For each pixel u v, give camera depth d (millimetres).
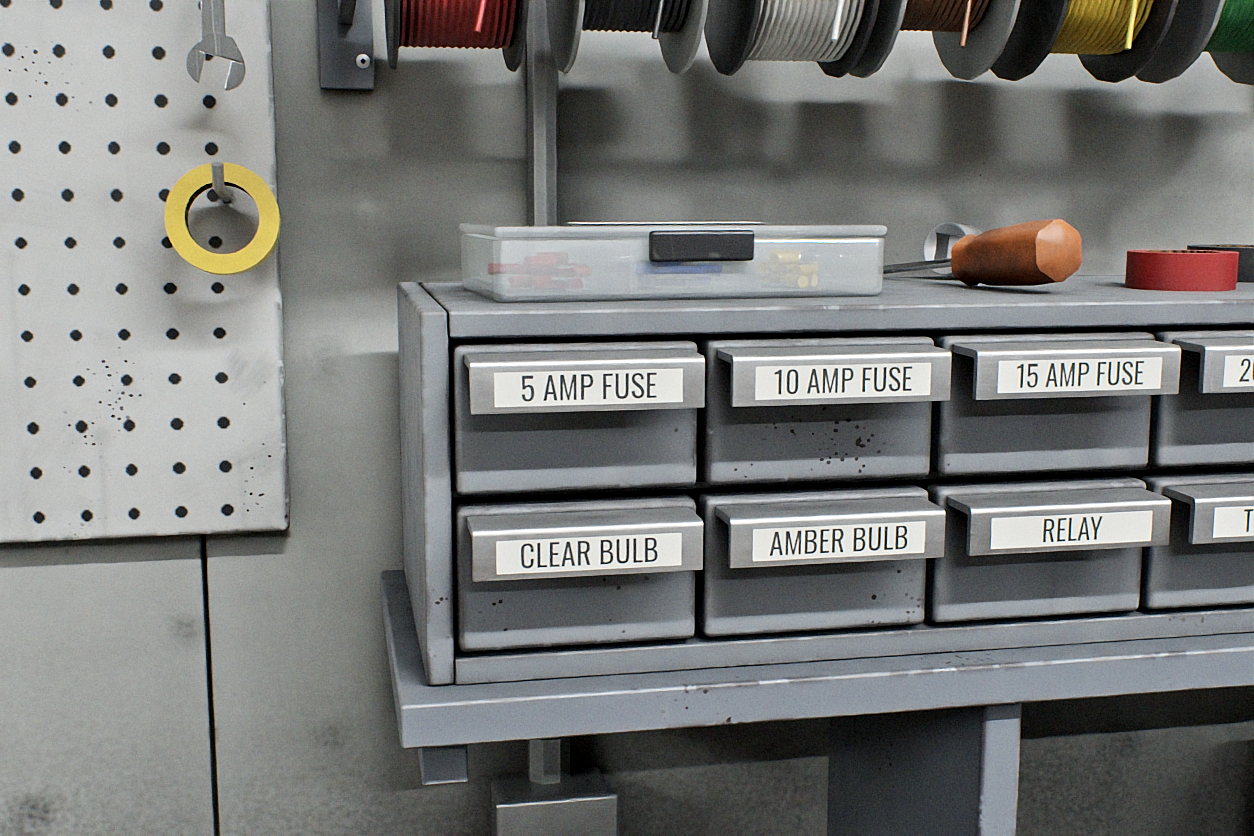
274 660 860
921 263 800
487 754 897
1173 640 697
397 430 853
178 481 813
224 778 865
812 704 645
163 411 805
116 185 782
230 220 797
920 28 751
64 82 768
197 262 752
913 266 807
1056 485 674
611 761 914
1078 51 769
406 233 836
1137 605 692
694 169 865
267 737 867
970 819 693
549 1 755
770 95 867
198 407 809
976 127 897
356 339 840
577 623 635
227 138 789
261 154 794
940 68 886
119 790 854
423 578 632
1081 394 639
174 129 783
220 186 732
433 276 843
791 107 871
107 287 789
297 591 856
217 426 813
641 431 627
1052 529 646
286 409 838
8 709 833
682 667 651
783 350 622
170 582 841
